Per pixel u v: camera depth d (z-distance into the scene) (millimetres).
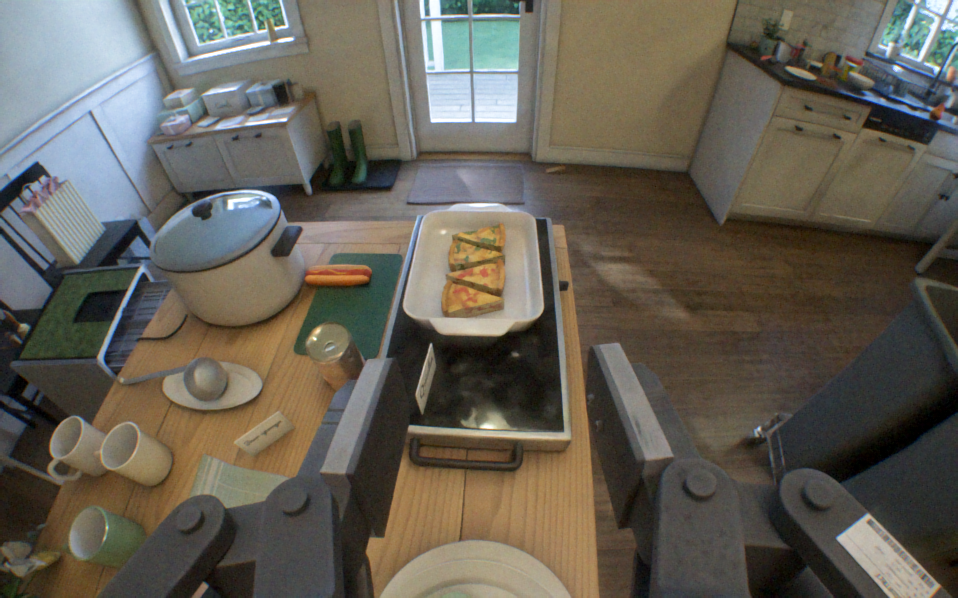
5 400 1191
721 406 1350
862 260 1873
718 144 2043
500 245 720
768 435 1250
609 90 2128
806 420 949
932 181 1574
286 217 2234
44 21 1170
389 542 480
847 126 1481
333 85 2211
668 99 2116
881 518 579
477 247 725
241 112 2084
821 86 1368
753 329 1582
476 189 2327
